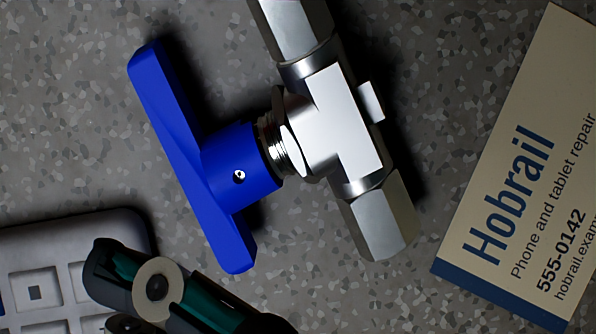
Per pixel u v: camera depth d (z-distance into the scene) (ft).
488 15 1.259
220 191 1.248
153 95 1.241
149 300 0.745
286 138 1.219
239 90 1.302
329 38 1.218
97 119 1.322
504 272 1.342
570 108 1.281
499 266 1.340
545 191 1.311
